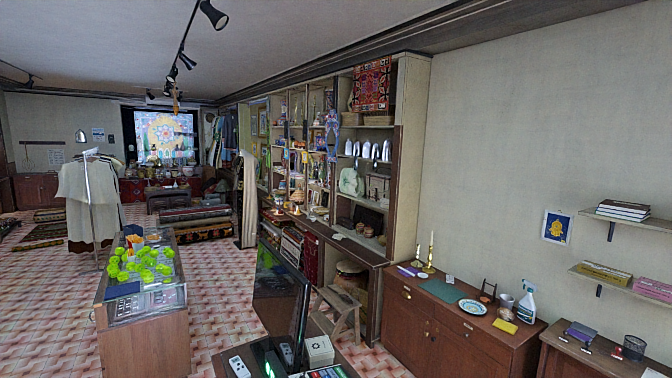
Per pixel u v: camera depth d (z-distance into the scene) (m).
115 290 1.994
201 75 4.691
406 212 2.658
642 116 1.463
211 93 6.996
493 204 2.138
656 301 1.314
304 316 1.108
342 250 3.008
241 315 3.131
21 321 2.918
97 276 3.838
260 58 3.462
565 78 1.722
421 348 2.272
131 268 2.262
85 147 7.311
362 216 3.393
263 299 1.431
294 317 1.139
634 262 1.523
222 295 3.497
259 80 4.971
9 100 6.471
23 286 3.544
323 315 2.830
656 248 1.453
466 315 1.932
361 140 3.407
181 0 1.965
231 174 7.527
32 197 6.609
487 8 1.804
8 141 6.436
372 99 2.702
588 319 1.704
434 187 2.579
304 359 1.383
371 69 2.686
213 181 7.651
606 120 1.580
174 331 2.156
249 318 3.085
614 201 1.523
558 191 1.789
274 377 0.909
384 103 2.568
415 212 2.727
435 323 2.130
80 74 4.981
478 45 2.155
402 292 2.382
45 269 3.976
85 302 3.267
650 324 1.488
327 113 3.591
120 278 2.099
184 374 2.250
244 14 2.166
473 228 2.286
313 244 3.495
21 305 3.174
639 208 1.380
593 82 1.615
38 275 3.812
